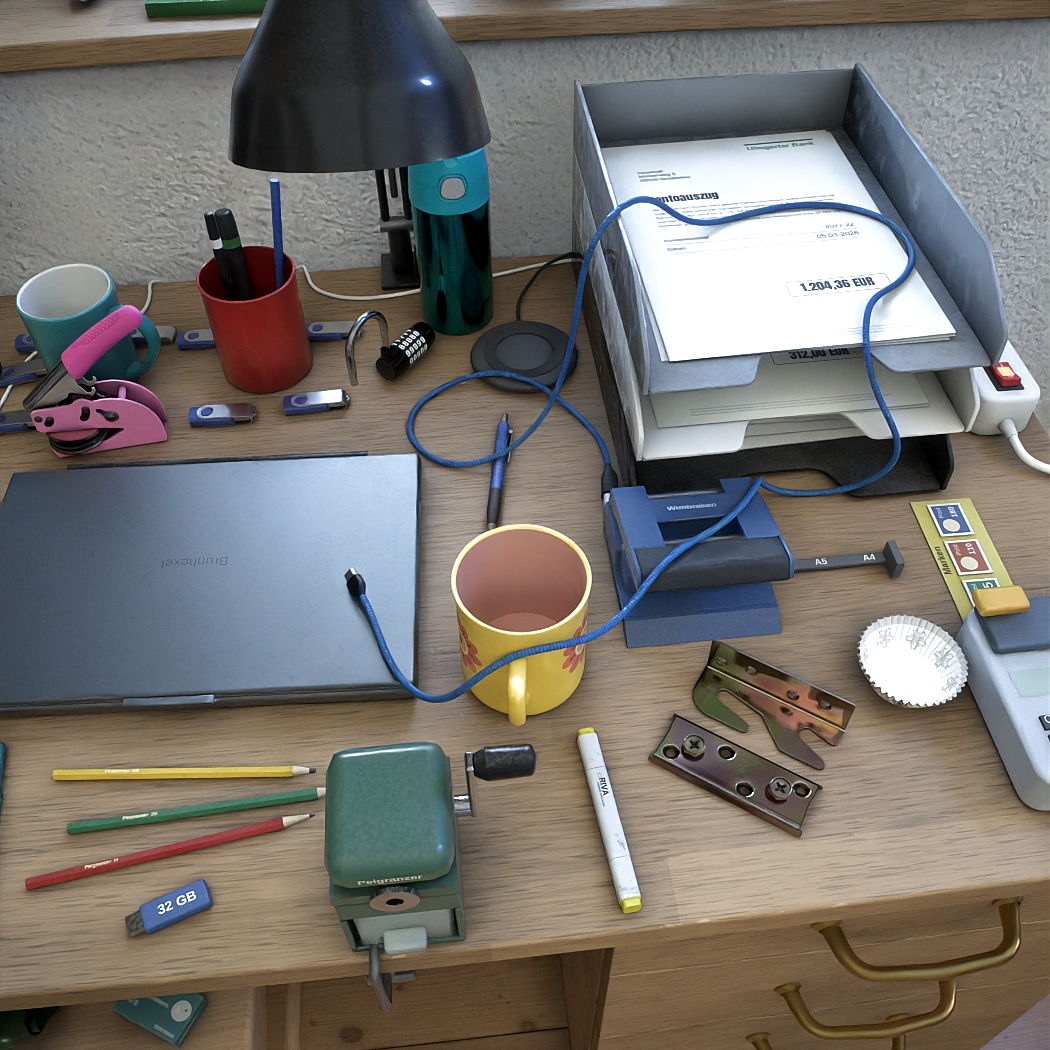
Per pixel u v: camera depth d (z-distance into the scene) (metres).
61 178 0.966
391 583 0.728
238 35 0.853
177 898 0.594
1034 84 1.004
